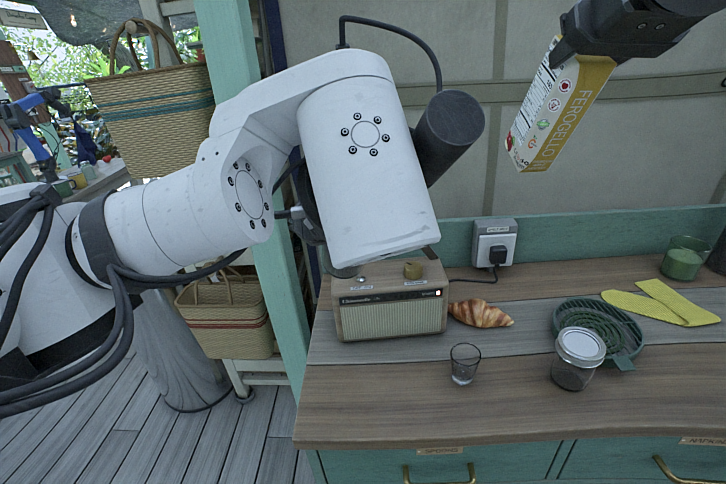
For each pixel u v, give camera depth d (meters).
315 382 0.607
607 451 0.530
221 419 1.457
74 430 1.436
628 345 0.593
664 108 0.900
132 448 1.351
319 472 0.582
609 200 1.043
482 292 0.778
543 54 0.851
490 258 0.779
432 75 0.890
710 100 0.883
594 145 0.961
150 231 0.214
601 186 1.022
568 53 0.365
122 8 3.759
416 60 0.874
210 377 1.464
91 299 0.239
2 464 1.342
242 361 1.402
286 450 1.322
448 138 0.189
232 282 1.180
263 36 0.839
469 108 0.193
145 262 0.225
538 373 0.577
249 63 0.718
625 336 0.612
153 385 1.629
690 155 0.959
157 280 0.212
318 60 0.193
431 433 0.506
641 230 0.800
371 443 0.508
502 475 0.574
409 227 0.180
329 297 0.810
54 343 0.219
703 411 0.488
